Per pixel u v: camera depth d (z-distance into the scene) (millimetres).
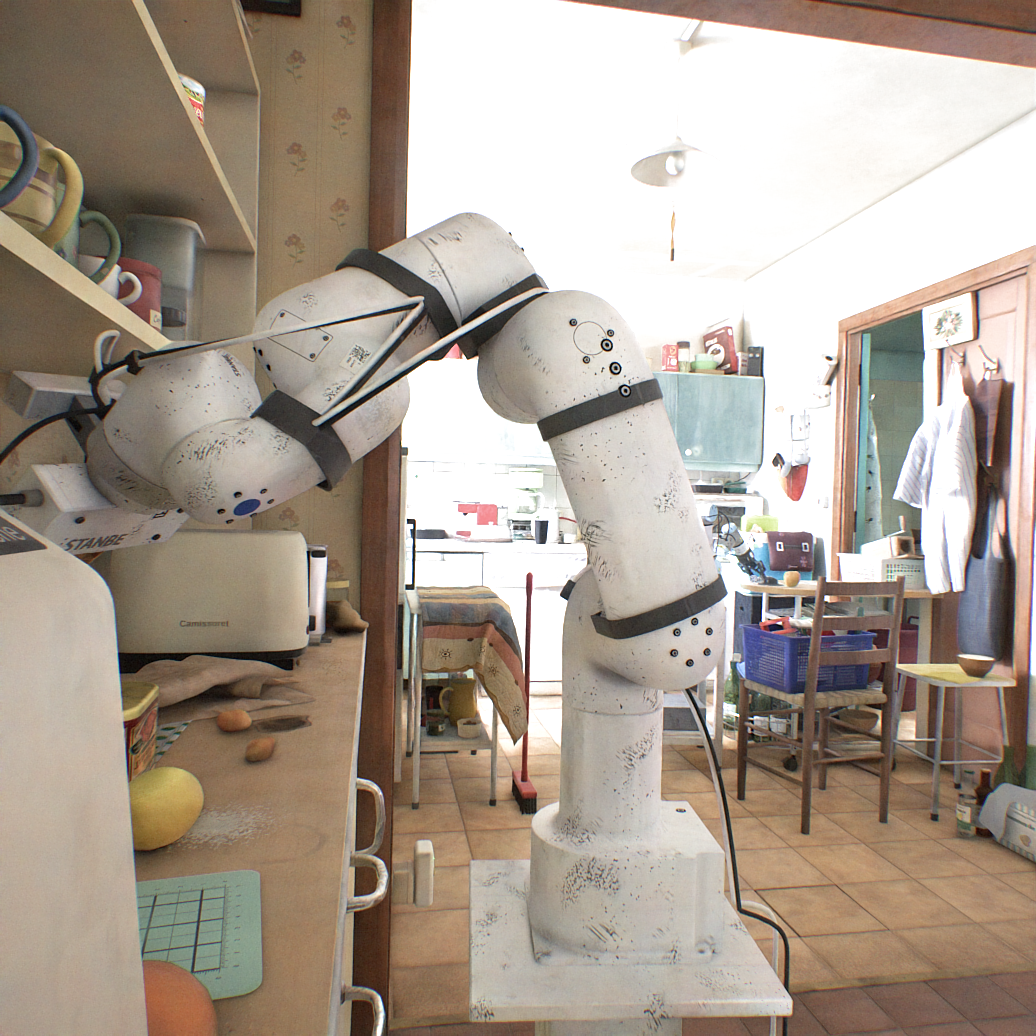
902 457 6543
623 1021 600
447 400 4776
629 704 606
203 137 1051
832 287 4411
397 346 535
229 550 1099
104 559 1241
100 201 1262
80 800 234
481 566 4583
